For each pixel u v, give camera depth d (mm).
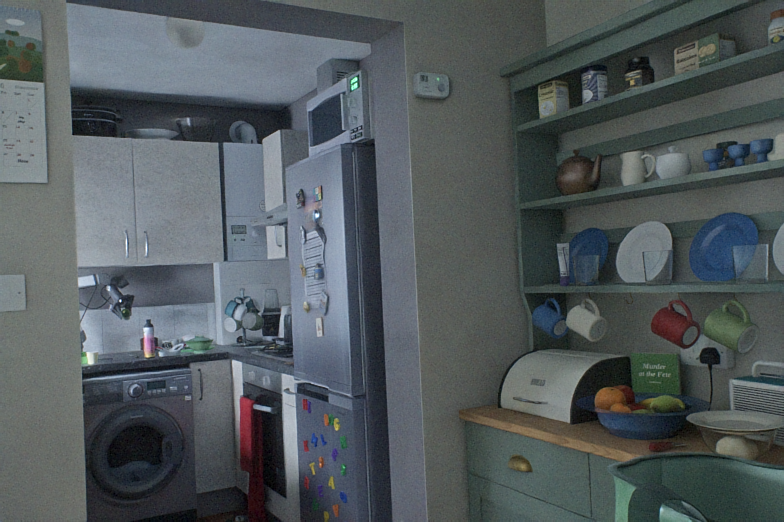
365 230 2604
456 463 2313
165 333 4457
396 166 2351
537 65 2308
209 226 4301
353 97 2597
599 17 2346
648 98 2018
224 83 4158
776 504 771
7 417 1704
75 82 4011
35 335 1739
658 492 600
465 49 2392
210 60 3718
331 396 2701
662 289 1912
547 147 2477
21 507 1712
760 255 1887
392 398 2425
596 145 2330
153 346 3891
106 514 3646
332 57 3759
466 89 2388
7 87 1722
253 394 3730
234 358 3940
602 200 2230
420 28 2308
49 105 1773
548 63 2262
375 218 2626
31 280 1739
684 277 2092
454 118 2360
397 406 2396
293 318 3016
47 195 1763
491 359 2396
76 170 3957
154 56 3615
